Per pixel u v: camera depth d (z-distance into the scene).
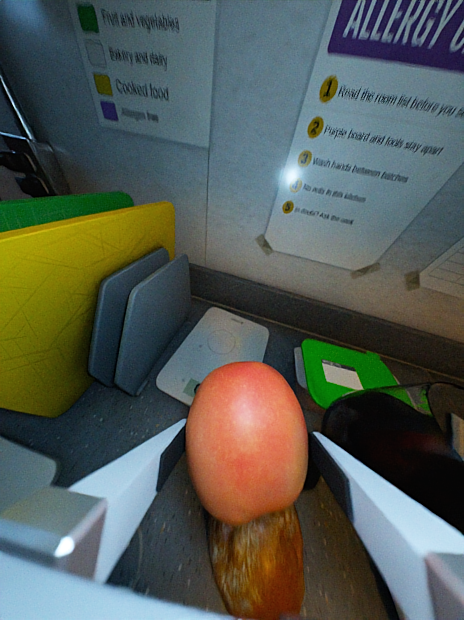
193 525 0.156
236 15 0.152
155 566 0.135
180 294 0.285
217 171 0.246
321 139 0.192
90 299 0.170
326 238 0.264
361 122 0.175
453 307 0.282
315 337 0.389
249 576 0.111
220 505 0.057
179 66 0.183
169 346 0.304
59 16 0.180
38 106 0.250
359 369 0.253
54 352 0.153
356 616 0.131
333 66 0.156
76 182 0.324
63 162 0.302
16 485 0.147
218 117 0.205
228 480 0.057
